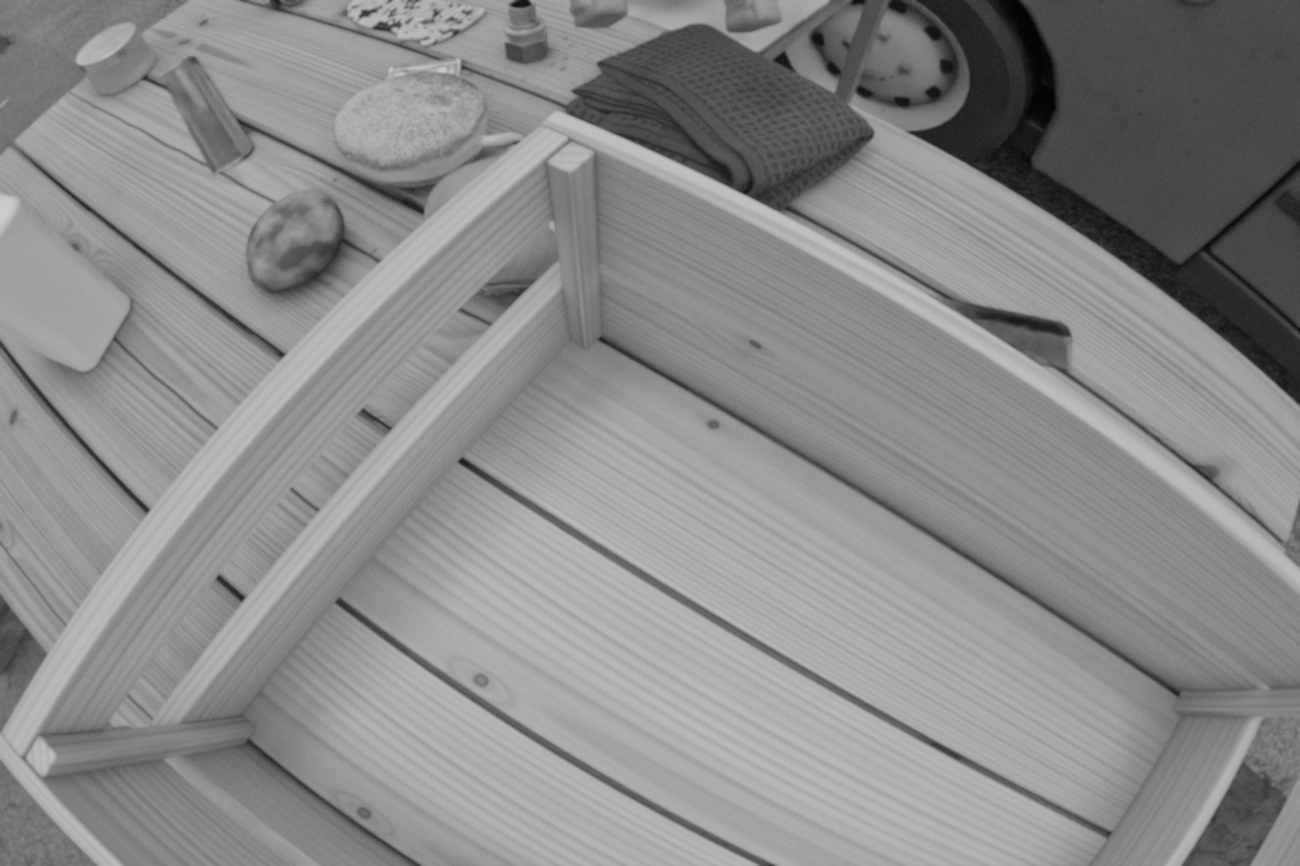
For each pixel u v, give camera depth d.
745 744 0.302
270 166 0.415
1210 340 0.387
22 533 0.333
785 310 0.247
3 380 0.366
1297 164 0.709
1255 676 0.238
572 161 0.221
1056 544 0.275
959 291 0.389
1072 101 0.914
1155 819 0.256
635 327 0.335
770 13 0.314
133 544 0.177
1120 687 0.307
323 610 0.312
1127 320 0.388
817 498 0.339
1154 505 0.201
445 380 0.295
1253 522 0.345
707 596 0.324
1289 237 0.807
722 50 0.407
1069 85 0.890
